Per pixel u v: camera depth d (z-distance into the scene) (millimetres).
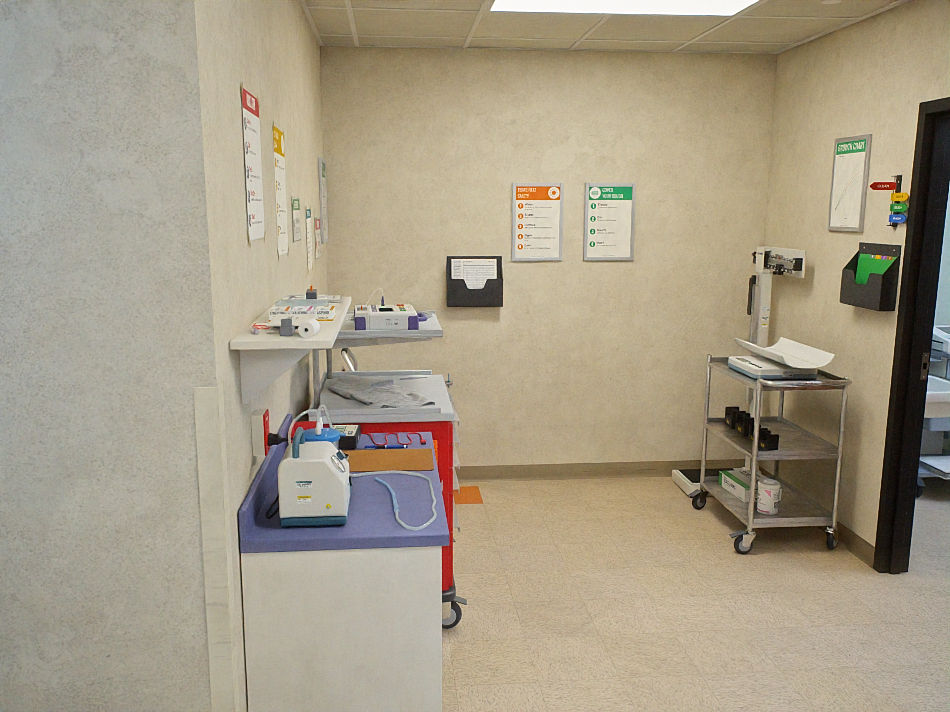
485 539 4276
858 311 4055
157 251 1738
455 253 4905
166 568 1867
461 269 4907
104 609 1871
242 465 2089
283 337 1985
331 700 2122
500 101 4768
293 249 3235
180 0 1654
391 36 4366
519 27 4165
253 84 2353
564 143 4845
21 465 1795
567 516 4594
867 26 3955
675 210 4978
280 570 2045
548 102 4793
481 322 4995
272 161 2702
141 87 1677
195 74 1682
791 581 3811
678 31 4266
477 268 4915
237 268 2061
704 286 5081
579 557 4060
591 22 4053
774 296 4937
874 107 3903
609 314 5059
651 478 5239
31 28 1639
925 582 3811
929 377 4281
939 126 3517
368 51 4652
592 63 4776
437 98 4733
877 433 3913
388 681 2126
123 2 1646
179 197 1723
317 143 4377
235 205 2049
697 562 4008
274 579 2048
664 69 4819
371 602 2082
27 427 1781
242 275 2128
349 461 2638
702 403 5220
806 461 4586
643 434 5223
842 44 4172
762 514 4194
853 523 4130
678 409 5213
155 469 1823
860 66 4015
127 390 1786
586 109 4820
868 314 3971
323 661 2100
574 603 3591
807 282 4545
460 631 3354
